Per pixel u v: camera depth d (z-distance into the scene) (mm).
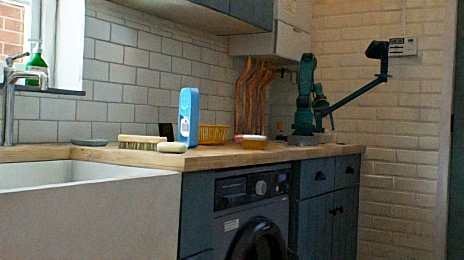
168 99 2174
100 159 1445
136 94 1997
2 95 1491
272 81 3022
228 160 1463
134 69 1981
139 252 1160
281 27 2459
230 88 2618
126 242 1119
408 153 2579
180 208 1322
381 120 2660
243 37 2530
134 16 1981
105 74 1847
